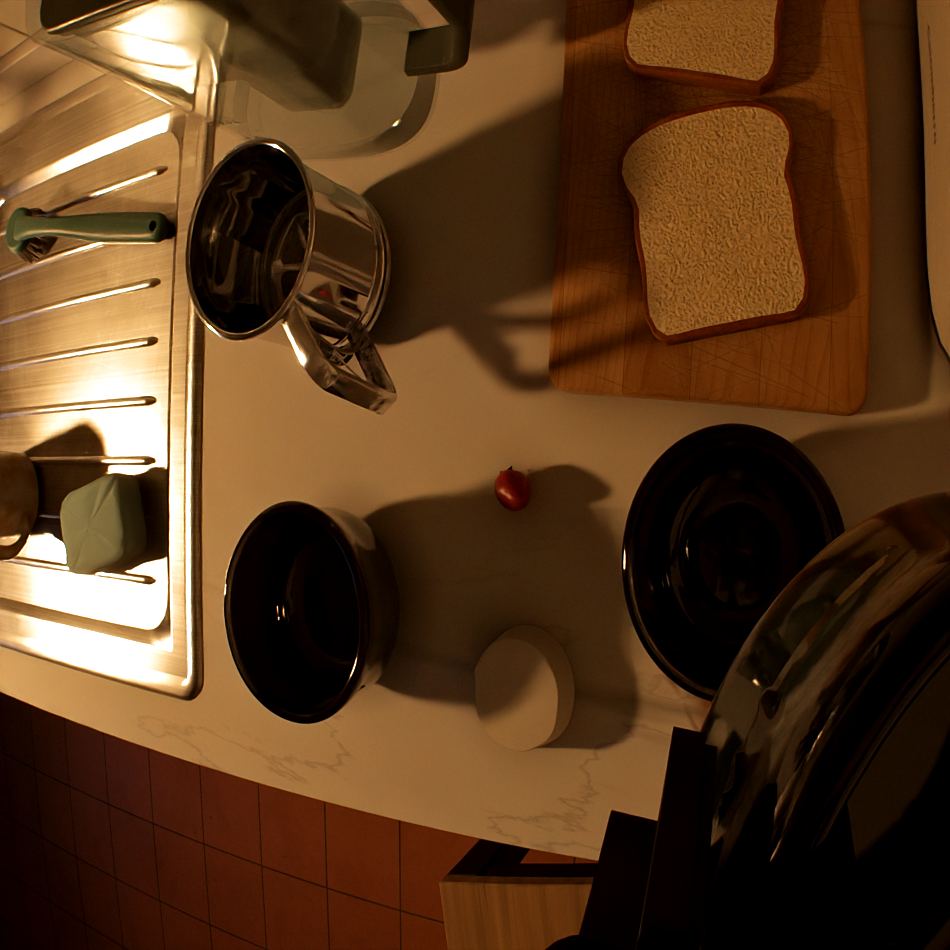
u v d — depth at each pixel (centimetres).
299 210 54.4
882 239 40.6
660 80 44.0
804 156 40.6
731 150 41.2
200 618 62.3
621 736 47.7
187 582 62.4
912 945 14.5
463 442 52.1
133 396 66.2
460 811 52.5
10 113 76.3
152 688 64.6
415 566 53.7
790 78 40.8
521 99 50.1
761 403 42.2
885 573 10.2
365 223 49.4
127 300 66.6
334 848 166.0
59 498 71.1
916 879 14.5
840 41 39.3
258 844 175.4
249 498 59.9
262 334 46.0
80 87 69.7
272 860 173.7
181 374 62.7
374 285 50.6
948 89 30.3
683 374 44.0
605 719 48.1
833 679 8.9
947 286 33.8
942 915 14.4
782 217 40.2
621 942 8.2
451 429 52.5
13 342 75.0
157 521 64.9
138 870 194.9
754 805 9.3
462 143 51.9
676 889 7.8
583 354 46.5
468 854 68.2
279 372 58.5
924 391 39.8
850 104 39.3
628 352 45.4
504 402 50.8
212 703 61.9
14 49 68.8
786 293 40.2
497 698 48.5
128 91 66.4
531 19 49.6
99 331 68.3
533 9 49.6
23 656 74.1
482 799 51.8
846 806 9.0
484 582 51.6
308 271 43.9
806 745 8.6
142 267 65.8
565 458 49.1
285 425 58.3
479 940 61.6
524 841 50.5
